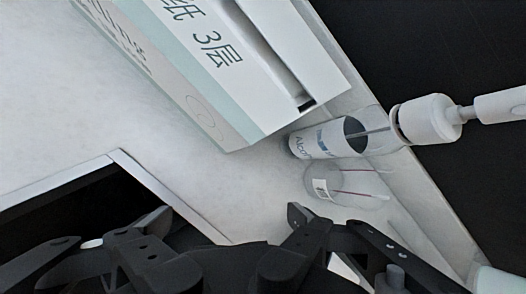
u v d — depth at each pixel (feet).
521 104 0.211
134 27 0.284
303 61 0.431
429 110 0.268
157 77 0.408
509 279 0.510
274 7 0.416
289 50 0.416
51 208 1.298
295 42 0.429
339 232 0.312
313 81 0.436
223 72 0.333
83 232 1.337
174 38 0.302
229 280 0.177
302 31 0.446
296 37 0.433
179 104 0.457
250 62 0.363
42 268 0.189
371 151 0.361
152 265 0.175
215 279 0.178
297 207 0.416
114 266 0.207
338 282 0.178
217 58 0.332
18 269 0.182
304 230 0.261
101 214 1.431
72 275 0.228
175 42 0.302
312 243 0.225
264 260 0.177
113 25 0.343
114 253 0.210
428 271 0.195
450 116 0.273
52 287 0.221
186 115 0.496
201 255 0.218
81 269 0.233
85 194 1.248
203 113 0.379
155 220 0.327
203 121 0.425
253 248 0.237
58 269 0.222
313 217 0.356
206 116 0.380
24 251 0.911
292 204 0.438
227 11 0.430
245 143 0.343
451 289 0.164
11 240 0.908
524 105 0.209
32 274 0.179
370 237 0.270
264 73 0.374
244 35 0.442
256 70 0.366
